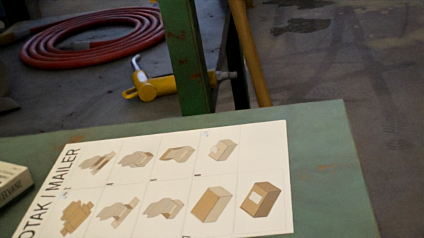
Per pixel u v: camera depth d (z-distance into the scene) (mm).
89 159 652
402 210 1846
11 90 941
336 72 2851
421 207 1846
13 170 603
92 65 1062
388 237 1744
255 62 999
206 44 1078
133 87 903
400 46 3025
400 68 2787
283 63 3046
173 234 511
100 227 535
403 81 2659
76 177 621
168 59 1037
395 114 2399
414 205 1860
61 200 585
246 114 696
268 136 640
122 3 4595
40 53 1137
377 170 2063
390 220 1812
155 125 704
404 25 3285
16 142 718
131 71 1011
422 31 3167
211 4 1306
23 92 998
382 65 2847
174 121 707
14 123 889
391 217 1824
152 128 698
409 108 2427
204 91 800
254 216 517
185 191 568
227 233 501
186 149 641
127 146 666
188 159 621
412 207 1852
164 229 519
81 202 577
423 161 2070
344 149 595
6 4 1384
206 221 521
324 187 542
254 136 645
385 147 2188
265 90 1024
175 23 757
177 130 685
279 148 614
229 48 1438
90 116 872
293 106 696
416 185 1952
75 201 580
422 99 2480
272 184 557
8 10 1391
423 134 2231
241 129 663
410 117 2360
